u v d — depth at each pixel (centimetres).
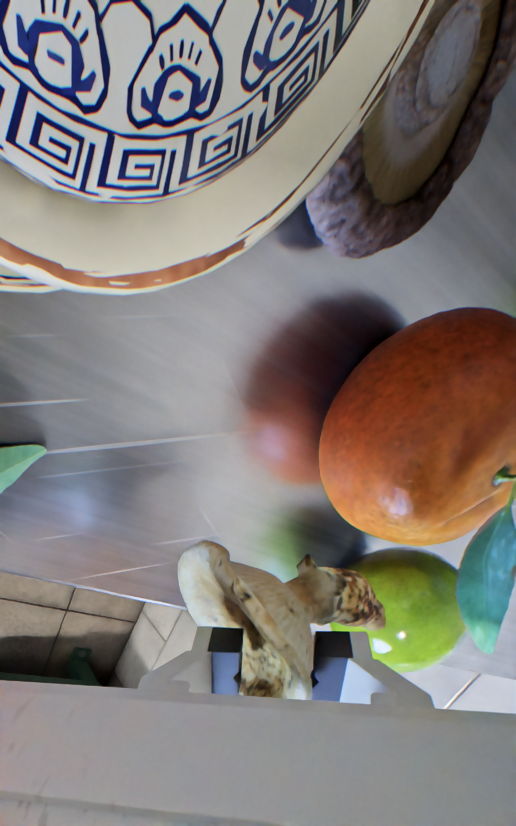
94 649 137.7
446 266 17.2
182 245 7.7
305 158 7.6
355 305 16.9
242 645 16.2
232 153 7.1
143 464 17.7
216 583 15.2
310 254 15.4
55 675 138.6
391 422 15.6
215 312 15.5
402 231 14.1
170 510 19.3
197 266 7.9
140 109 6.2
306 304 16.3
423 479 15.7
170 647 123.1
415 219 13.9
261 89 6.6
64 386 15.2
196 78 6.2
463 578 16.5
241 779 9.9
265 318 16.1
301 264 15.5
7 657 128.7
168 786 10.0
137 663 134.9
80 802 10.0
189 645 117.1
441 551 26.9
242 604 13.1
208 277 14.8
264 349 16.7
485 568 16.2
